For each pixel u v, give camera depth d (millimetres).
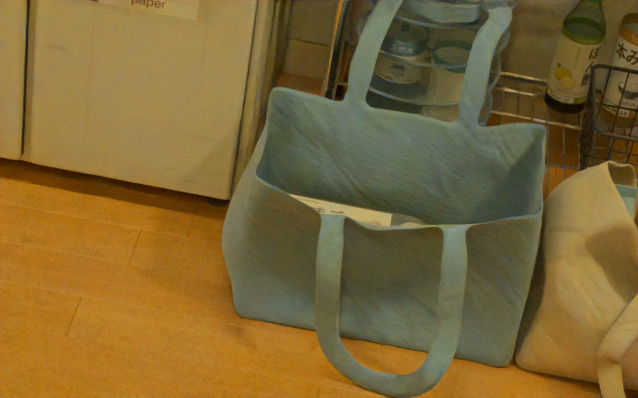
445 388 1847
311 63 2365
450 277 1740
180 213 2055
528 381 1879
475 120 1869
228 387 1797
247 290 1881
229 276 1902
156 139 1979
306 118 1903
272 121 1923
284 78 2368
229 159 1982
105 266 1944
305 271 1871
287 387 1811
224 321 1890
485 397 1844
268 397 1792
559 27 2287
